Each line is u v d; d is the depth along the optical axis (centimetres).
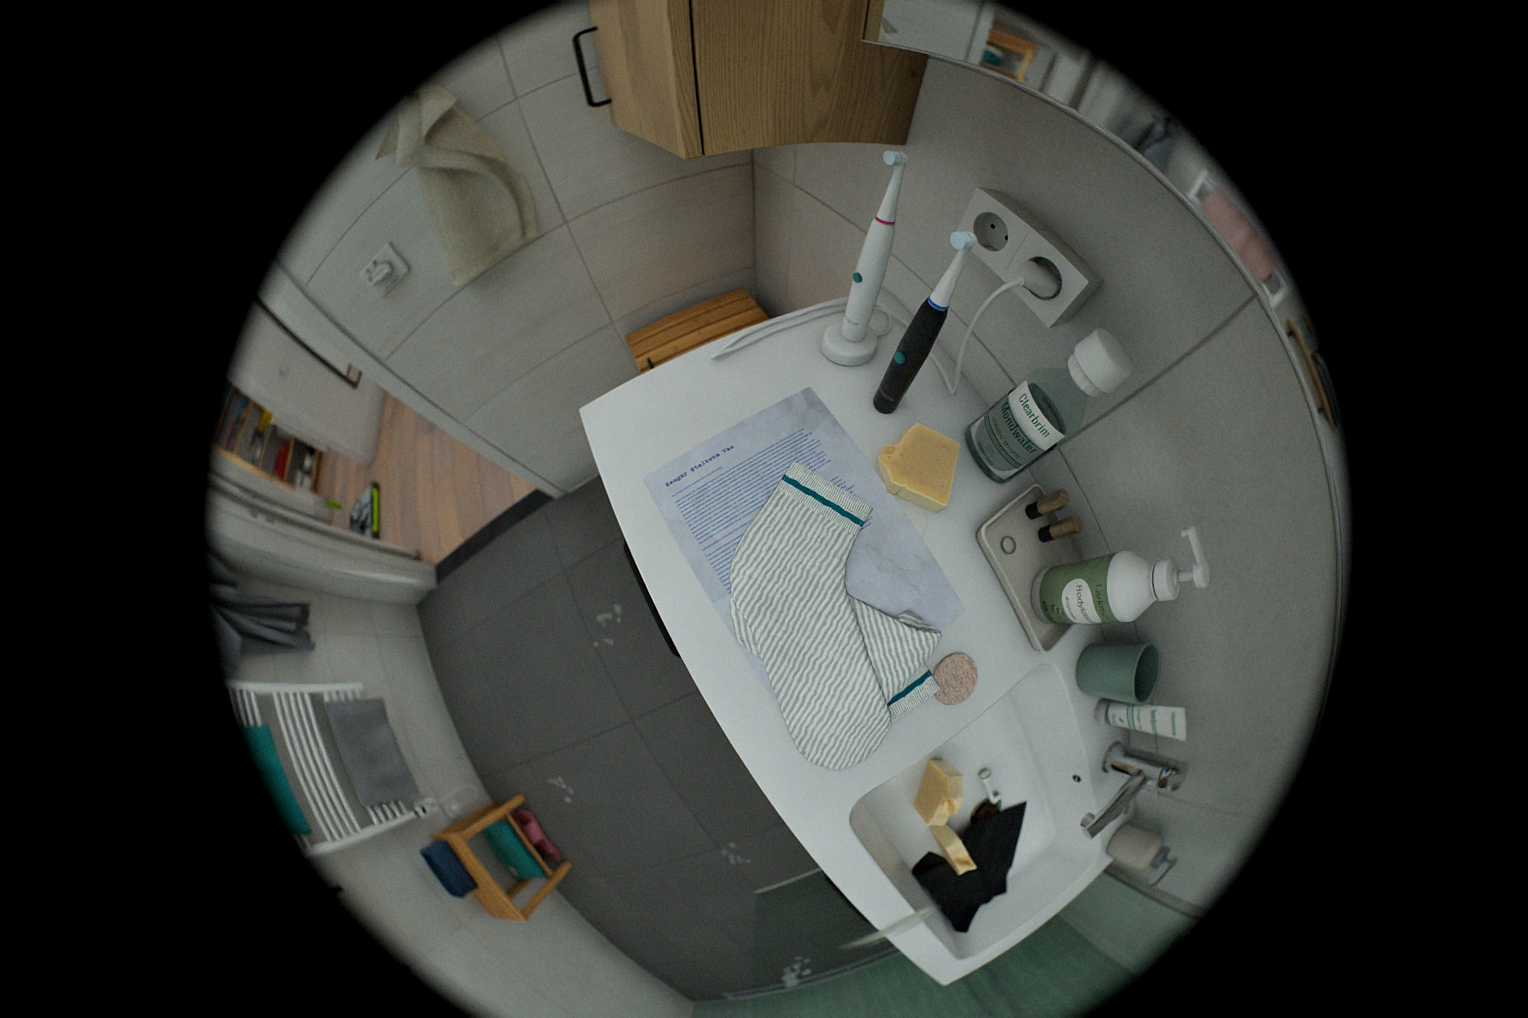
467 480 123.3
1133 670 21.8
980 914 28.4
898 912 24.0
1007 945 19.5
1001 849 34.5
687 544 33.3
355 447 105.7
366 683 59.8
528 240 37.8
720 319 73.0
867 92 13.8
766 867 92.9
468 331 45.3
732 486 34.7
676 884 88.9
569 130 21.9
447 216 20.4
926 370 38.9
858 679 29.0
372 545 83.2
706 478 34.8
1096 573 23.2
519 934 42.4
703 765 102.6
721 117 14.6
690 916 84.2
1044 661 31.5
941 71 9.1
